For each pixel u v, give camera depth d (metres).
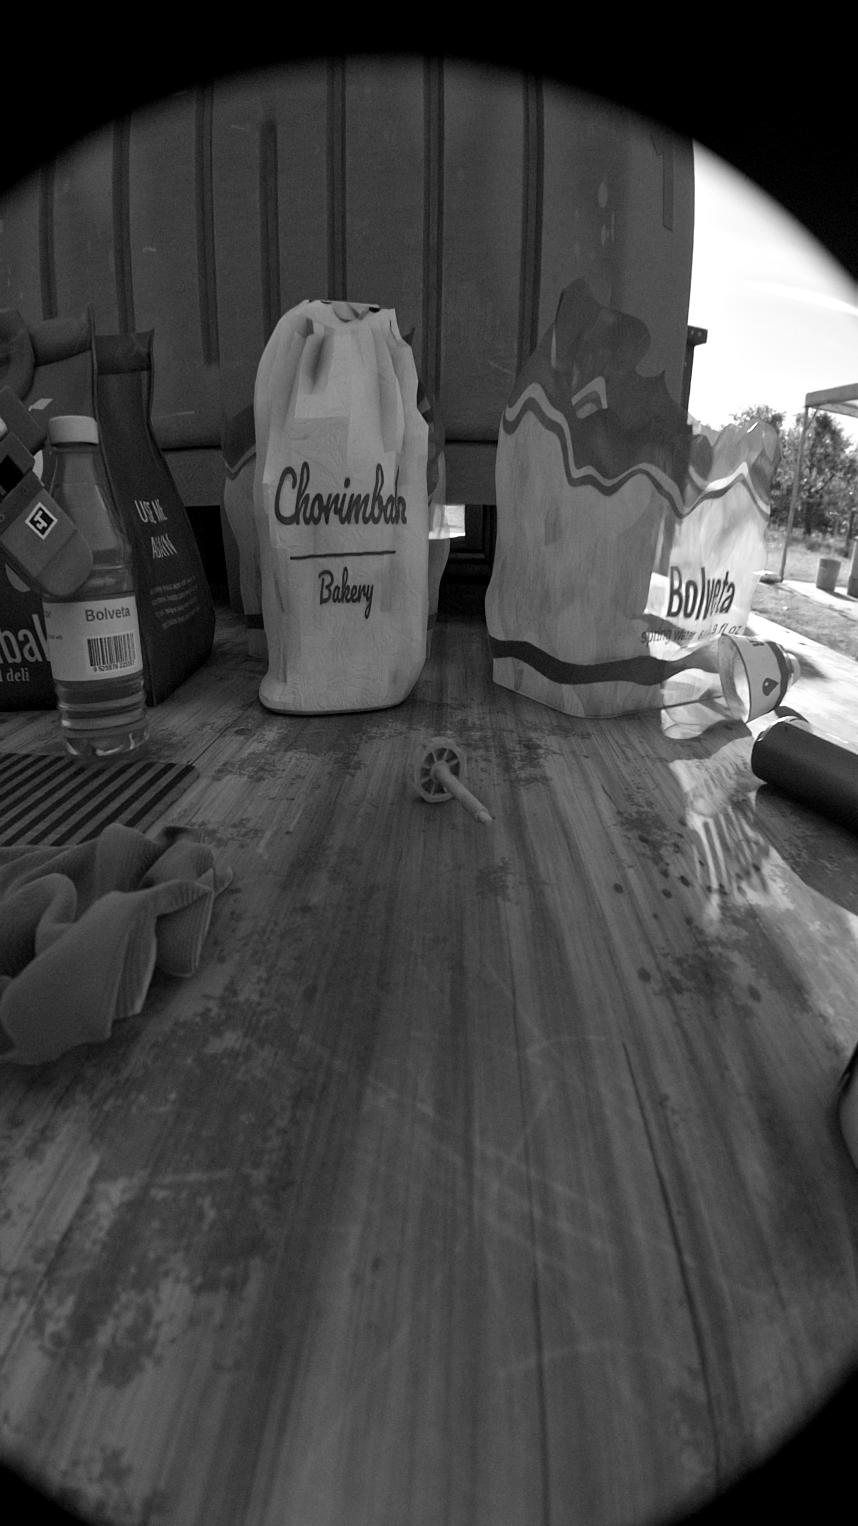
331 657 0.508
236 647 0.758
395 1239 0.154
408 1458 0.112
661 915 0.276
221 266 0.700
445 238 0.661
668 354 0.756
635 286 0.673
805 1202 0.156
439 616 0.954
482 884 0.299
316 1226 0.157
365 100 0.599
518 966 0.247
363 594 0.492
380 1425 0.118
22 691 0.532
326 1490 0.107
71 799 0.376
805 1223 0.150
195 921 0.235
